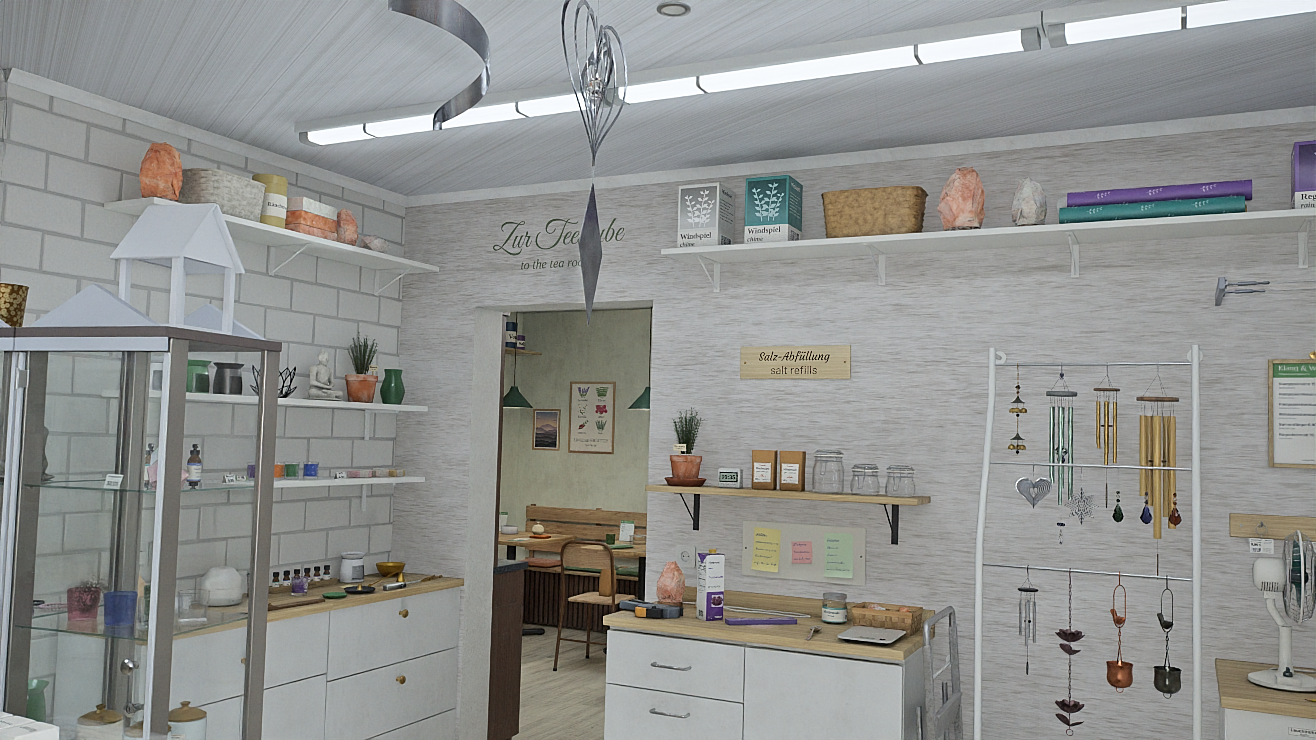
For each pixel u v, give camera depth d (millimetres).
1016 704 3387
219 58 2953
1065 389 3383
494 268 4430
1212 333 3204
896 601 3582
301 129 3537
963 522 3499
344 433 4324
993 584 3443
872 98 3145
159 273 3545
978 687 3090
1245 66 2802
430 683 4218
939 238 3373
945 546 3520
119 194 3414
